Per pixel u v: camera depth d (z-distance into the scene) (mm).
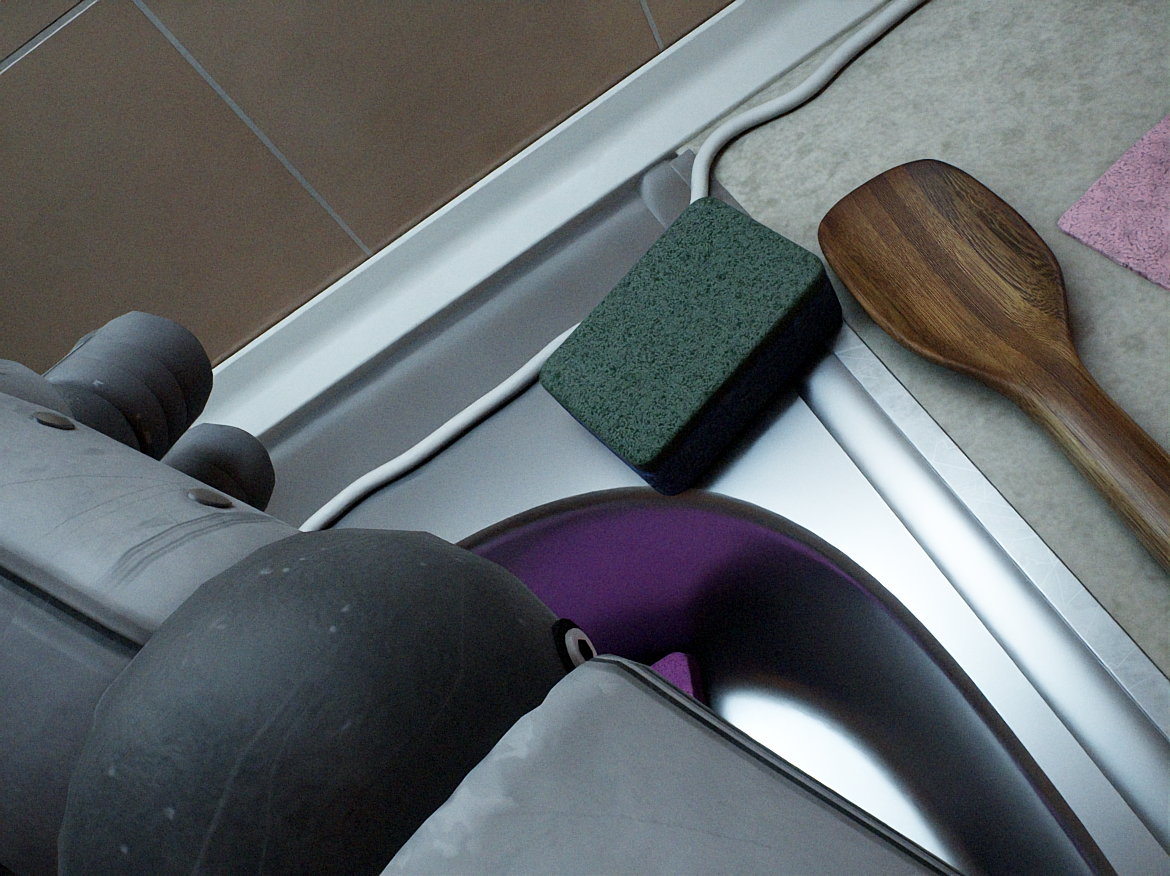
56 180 354
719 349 334
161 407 110
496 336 425
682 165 422
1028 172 354
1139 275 320
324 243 419
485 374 418
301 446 441
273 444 449
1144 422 298
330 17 353
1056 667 277
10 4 309
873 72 405
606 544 394
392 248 431
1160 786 255
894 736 417
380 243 431
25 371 65
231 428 136
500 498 385
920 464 320
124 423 104
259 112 367
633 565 410
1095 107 356
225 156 374
